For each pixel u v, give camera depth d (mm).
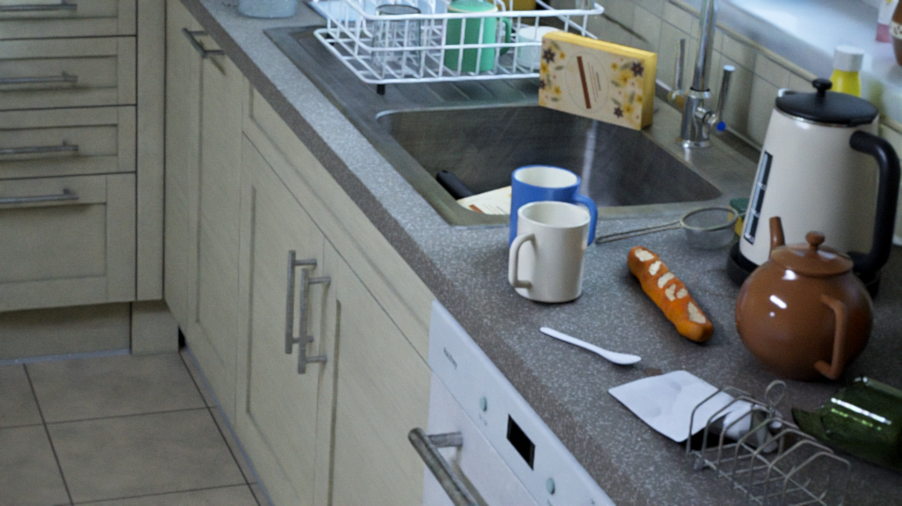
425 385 2407
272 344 3166
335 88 2845
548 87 2816
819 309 1928
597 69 2756
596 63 2754
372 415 2659
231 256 3367
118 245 3895
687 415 1839
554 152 2876
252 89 3167
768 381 1972
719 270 2257
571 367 1973
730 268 2230
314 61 2974
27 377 3926
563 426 1888
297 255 2976
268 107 3081
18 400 3826
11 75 3695
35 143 3762
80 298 3910
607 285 2190
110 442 3683
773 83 2661
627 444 1816
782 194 2156
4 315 3935
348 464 2790
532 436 2027
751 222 2201
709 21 2625
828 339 1931
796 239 2157
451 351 2252
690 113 2668
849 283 1952
